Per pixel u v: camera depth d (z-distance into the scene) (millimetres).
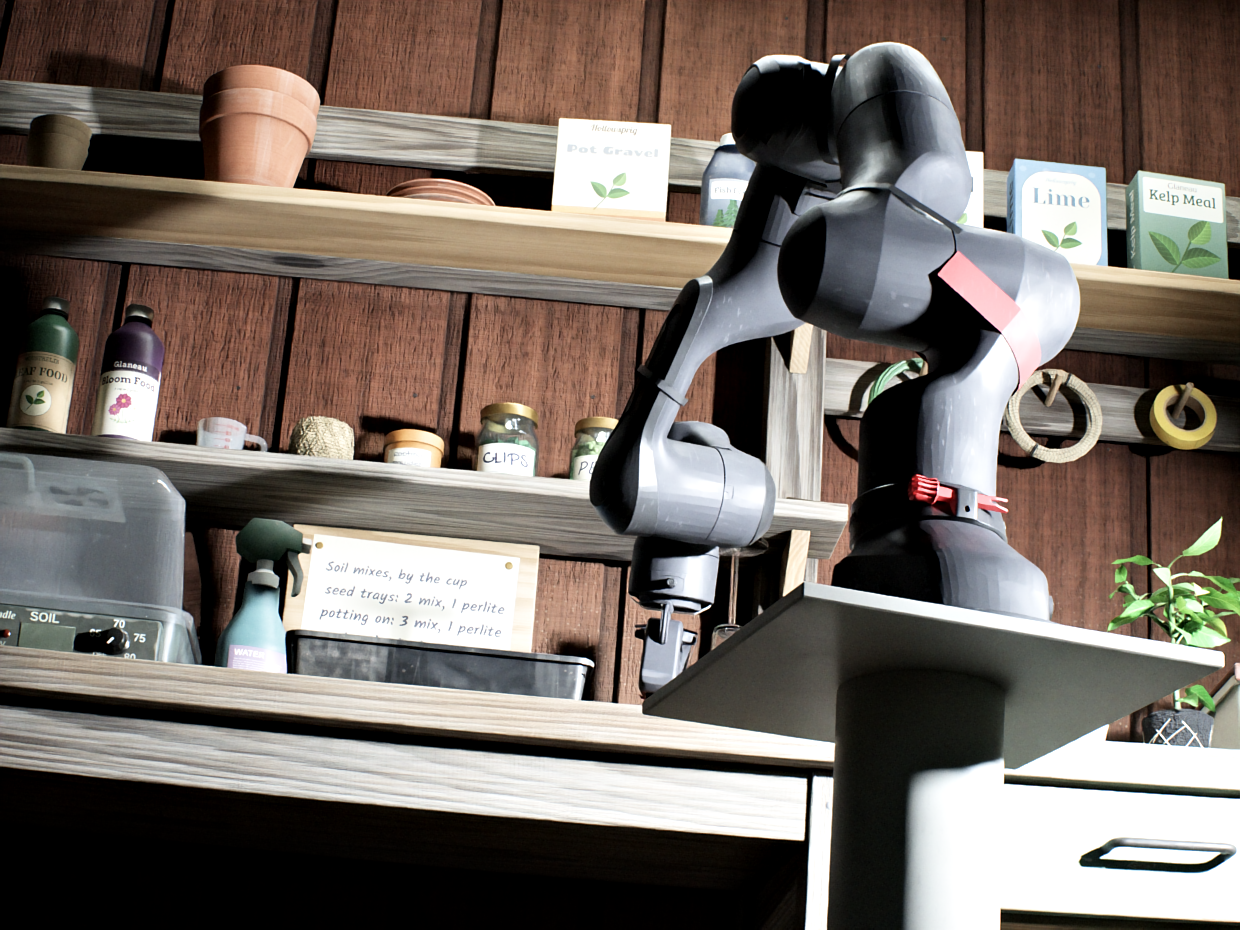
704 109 3305
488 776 2317
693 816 2316
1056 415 3125
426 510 2915
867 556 1875
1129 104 3372
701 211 3069
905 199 1996
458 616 2952
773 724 1993
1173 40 3405
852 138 2111
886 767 1806
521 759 2325
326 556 2968
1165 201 3111
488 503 2878
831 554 2964
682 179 3193
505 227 2976
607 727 2307
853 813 1812
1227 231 3226
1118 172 3318
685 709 1969
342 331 3148
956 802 1792
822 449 3134
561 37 3332
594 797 2316
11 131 3165
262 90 3016
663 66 3326
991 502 1904
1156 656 1767
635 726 2309
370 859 2865
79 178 2945
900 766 1802
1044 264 1994
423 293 3176
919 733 1809
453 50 3313
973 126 3339
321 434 2900
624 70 3319
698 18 3358
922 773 1797
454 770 2316
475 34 3325
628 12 3354
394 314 3162
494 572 2976
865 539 1902
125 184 2946
